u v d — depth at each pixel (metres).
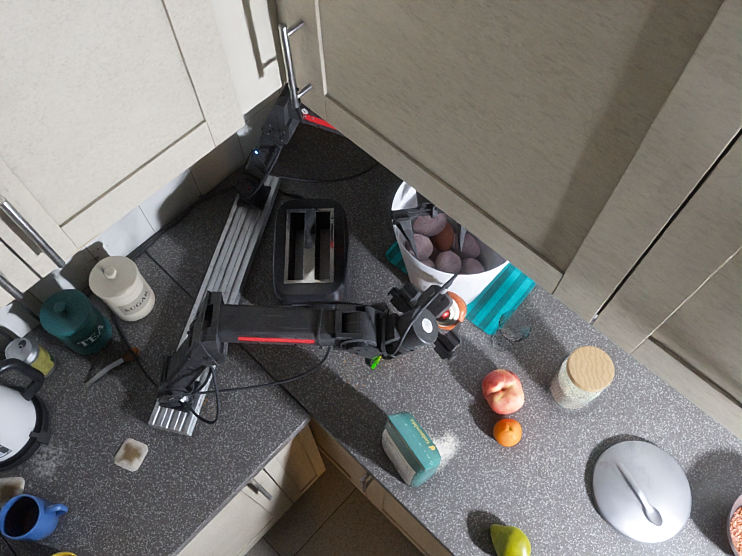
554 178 0.760
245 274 1.527
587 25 0.581
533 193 0.809
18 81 0.725
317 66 0.975
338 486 2.198
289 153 1.722
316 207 1.418
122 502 1.313
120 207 0.975
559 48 0.622
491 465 1.348
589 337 1.480
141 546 1.275
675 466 1.328
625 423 1.388
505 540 1.231
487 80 0.728
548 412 1.399
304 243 1.375
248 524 1.758
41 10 0.693
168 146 0.976
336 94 1.004
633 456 1.338
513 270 1.555
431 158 0.929
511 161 0.797
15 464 1.333
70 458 1.353
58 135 0.813
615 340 0.892
